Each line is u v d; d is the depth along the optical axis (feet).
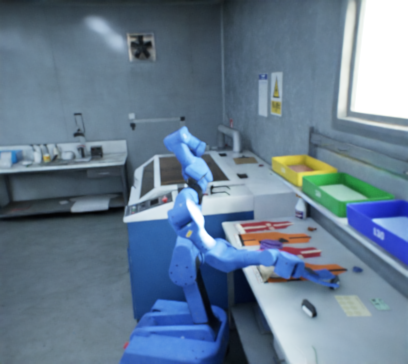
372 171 6.465
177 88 18.787
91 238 15.554
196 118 19.299
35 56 17.693
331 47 7.602
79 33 17.643
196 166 6.794
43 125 18.518
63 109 18.425
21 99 18.104
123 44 17.975
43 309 10.950
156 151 19.508
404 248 4.183
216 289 9.619
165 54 18.302
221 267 6.160
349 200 5.447
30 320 10.514
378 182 6.325
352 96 7.264
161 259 9.208
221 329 7.648
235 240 7.929
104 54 17.988
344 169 7.377
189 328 7.412
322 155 8.277
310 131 8.426
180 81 18.715
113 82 18.358
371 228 4.745
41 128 18.545
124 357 7.299
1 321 10.596
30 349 9.419
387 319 5.343
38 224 17.486
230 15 16.462
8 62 17.643
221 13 18.121
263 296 5.914
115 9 17.558
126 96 18.598
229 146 17.385
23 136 18.552
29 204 18.328
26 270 13.270
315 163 8.062
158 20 17.881
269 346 8.055
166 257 9.210
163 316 8.099
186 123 19.305
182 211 6.076
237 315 9.072
